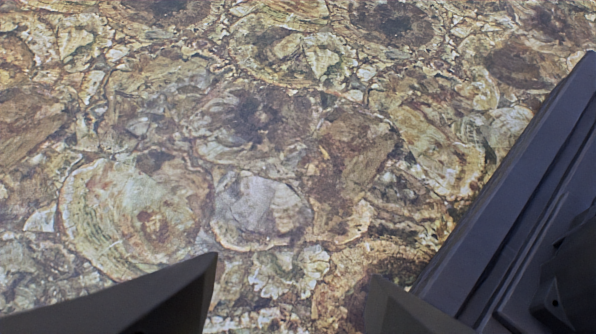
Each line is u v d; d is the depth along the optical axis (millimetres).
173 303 65
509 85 278
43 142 222
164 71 254
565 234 168
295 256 206
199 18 279
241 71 260
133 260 197
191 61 260
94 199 210
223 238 207
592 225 146
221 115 242
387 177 233
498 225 180
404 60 279
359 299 199
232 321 189
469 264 170
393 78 270
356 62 273
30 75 243
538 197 197
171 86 249
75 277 191
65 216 204
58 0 274
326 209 220
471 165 243
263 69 262
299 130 243
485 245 175
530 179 193
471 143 251
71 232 201
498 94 272
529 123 255
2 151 217
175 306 66
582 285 139
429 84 270
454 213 227
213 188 220
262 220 214
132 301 58
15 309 181
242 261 202
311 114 249
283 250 207
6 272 188
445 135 252
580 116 216
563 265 151
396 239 216
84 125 230
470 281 166
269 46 272
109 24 268
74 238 199
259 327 189
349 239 213
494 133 256
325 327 191
